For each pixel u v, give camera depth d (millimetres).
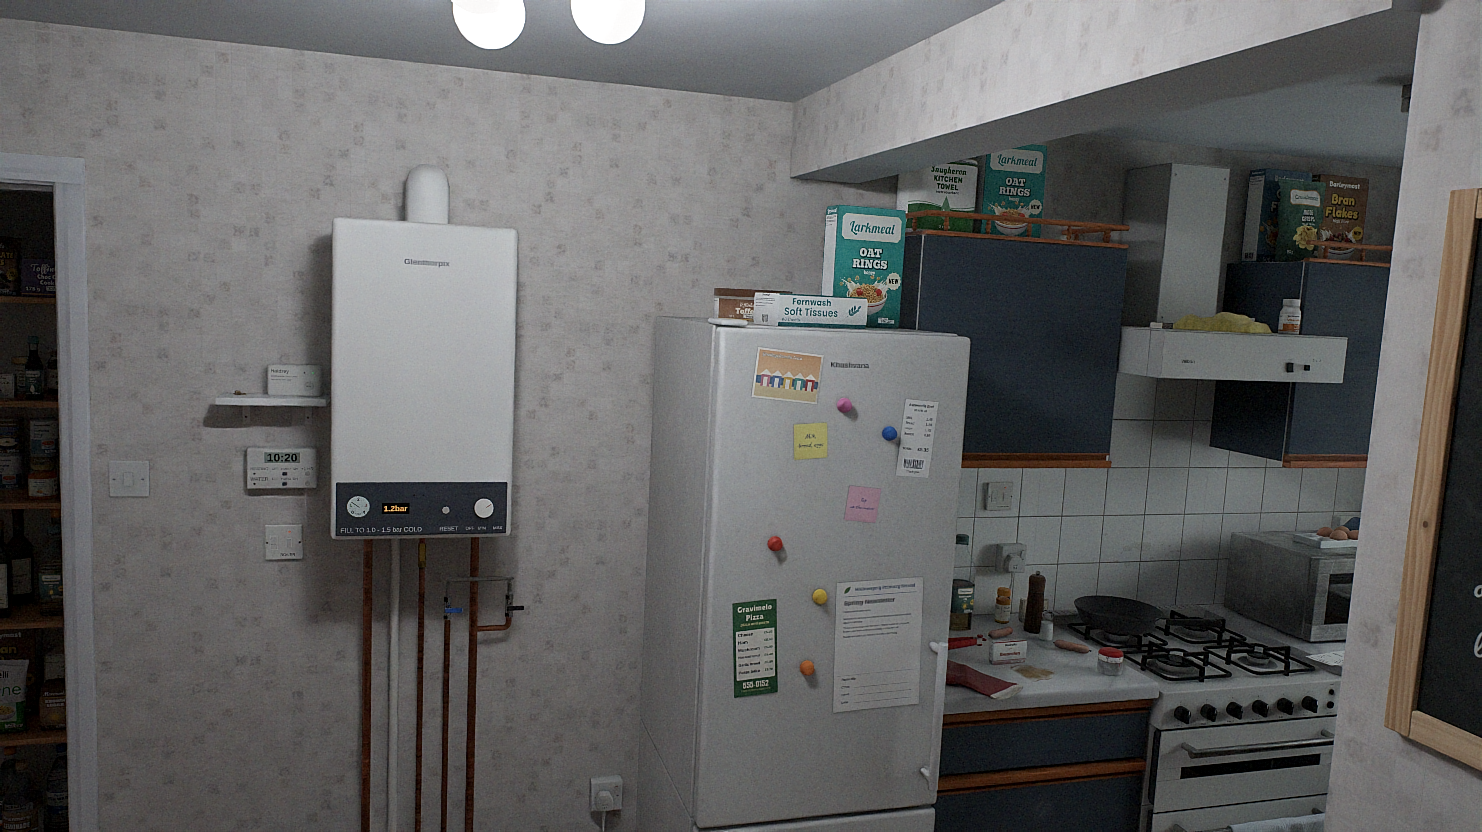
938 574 2341
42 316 3241
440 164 2576
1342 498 3517
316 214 2509
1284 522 3459
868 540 2281
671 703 2495
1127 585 3310
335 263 2259
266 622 2591
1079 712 2632
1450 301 1034
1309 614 3017
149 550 2496
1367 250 3427
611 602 2839
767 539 2213
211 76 2410
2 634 3228
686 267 2784
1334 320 3021
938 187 2820
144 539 2490
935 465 2305
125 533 2476
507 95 2601
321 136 2492
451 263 2325
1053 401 2786
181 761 2575
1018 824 2608
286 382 2479
